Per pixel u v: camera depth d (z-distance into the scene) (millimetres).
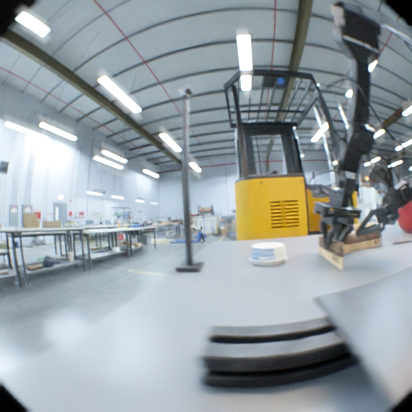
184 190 432
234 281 321
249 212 1136
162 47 4146
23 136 3967
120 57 4128
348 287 196
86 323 1072
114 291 1951
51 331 744
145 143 12569
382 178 242
